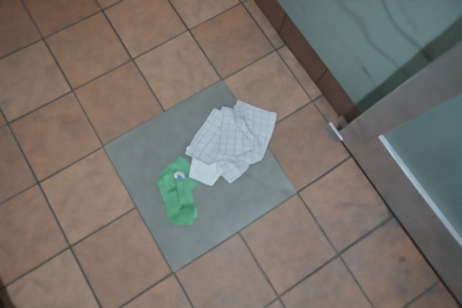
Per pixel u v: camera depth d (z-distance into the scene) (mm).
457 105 495
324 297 765
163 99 864
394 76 614
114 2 929
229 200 808
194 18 927
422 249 777
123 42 901
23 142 822
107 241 774
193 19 927
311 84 892
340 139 829
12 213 780
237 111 842
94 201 795
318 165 840
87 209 790
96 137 833
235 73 894
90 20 911
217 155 788
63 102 852
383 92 664
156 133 841
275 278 771
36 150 819
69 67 875
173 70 885
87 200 795
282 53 911
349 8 624
